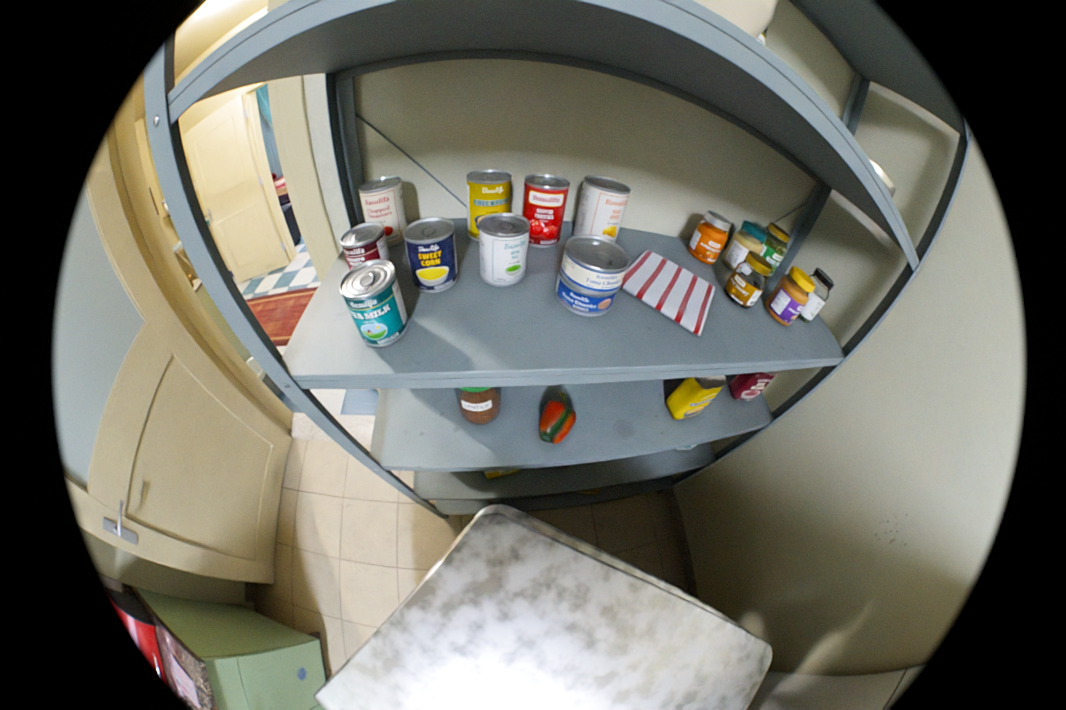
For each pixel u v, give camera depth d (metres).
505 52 0.268
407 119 0.347
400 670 0.219
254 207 1.569
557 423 0.575
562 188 0.386
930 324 0.178
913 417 0.229
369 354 0.292
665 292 0.418
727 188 0.499
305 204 0.401
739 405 0.734
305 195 0.386
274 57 0.060
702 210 0.553
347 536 1.031
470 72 0.301
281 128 0.258
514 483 0.886
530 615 0.315
